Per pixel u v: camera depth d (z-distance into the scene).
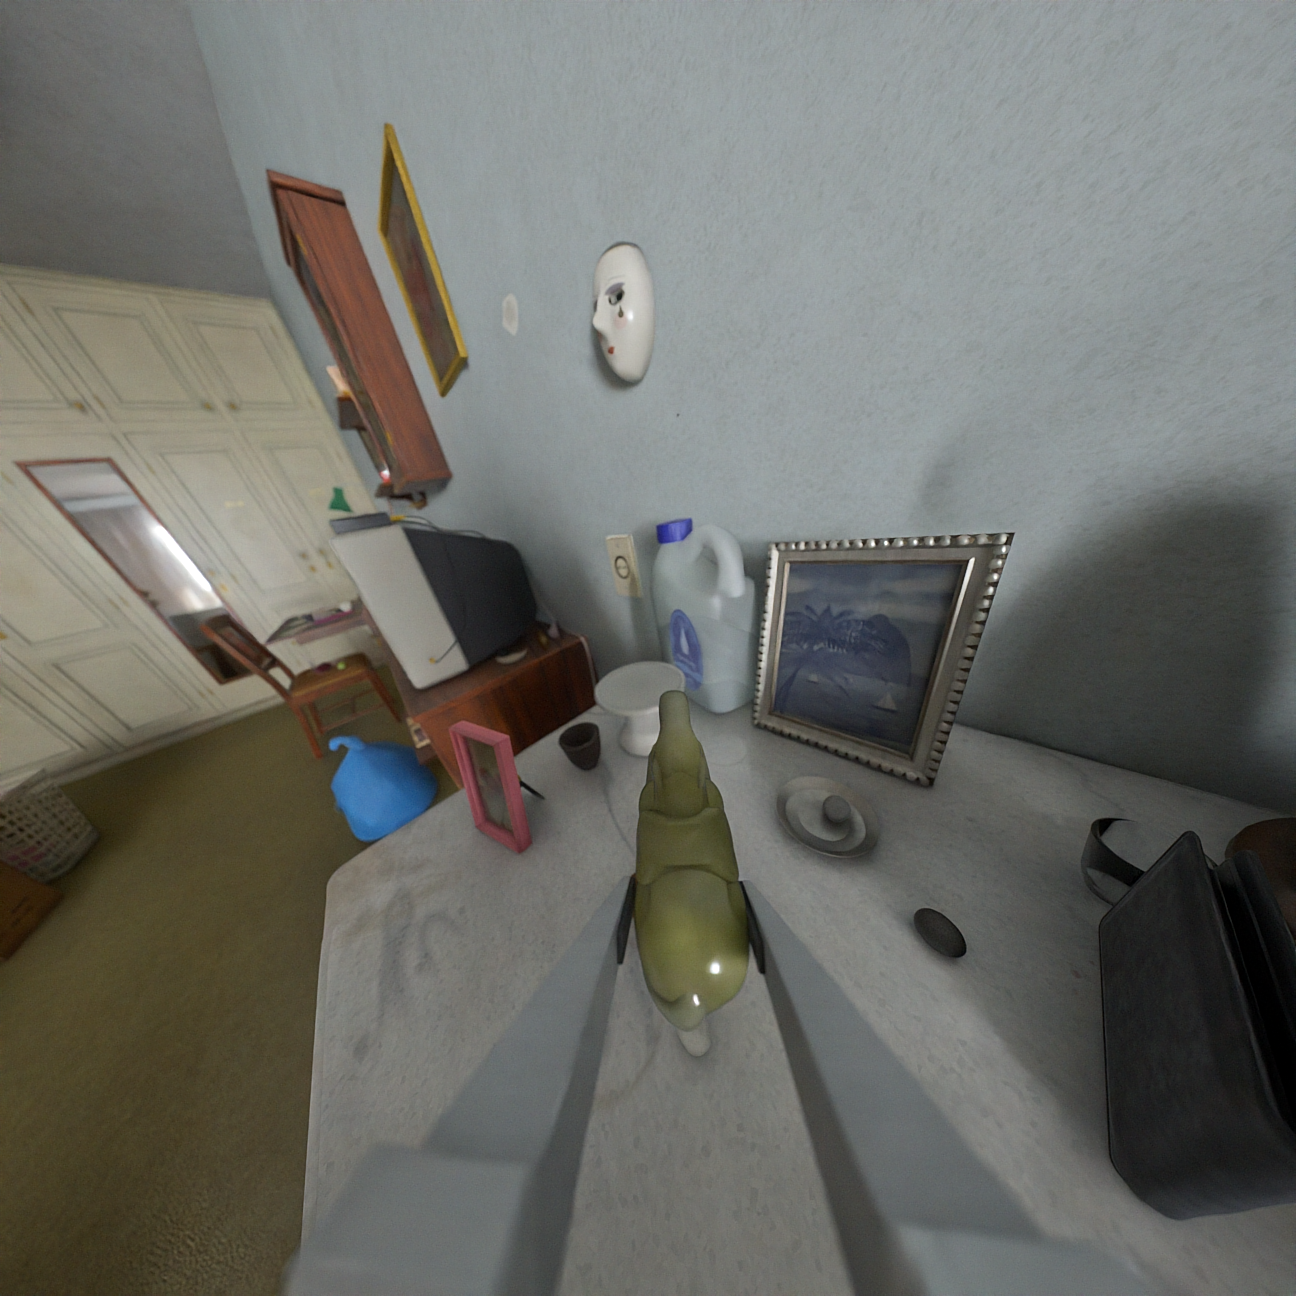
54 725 2.143
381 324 0.940
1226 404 0.181
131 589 2.212
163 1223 0.613
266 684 2.748
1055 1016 0.156
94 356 1.948
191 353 2.158
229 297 2.196
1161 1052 0.115
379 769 1.274
